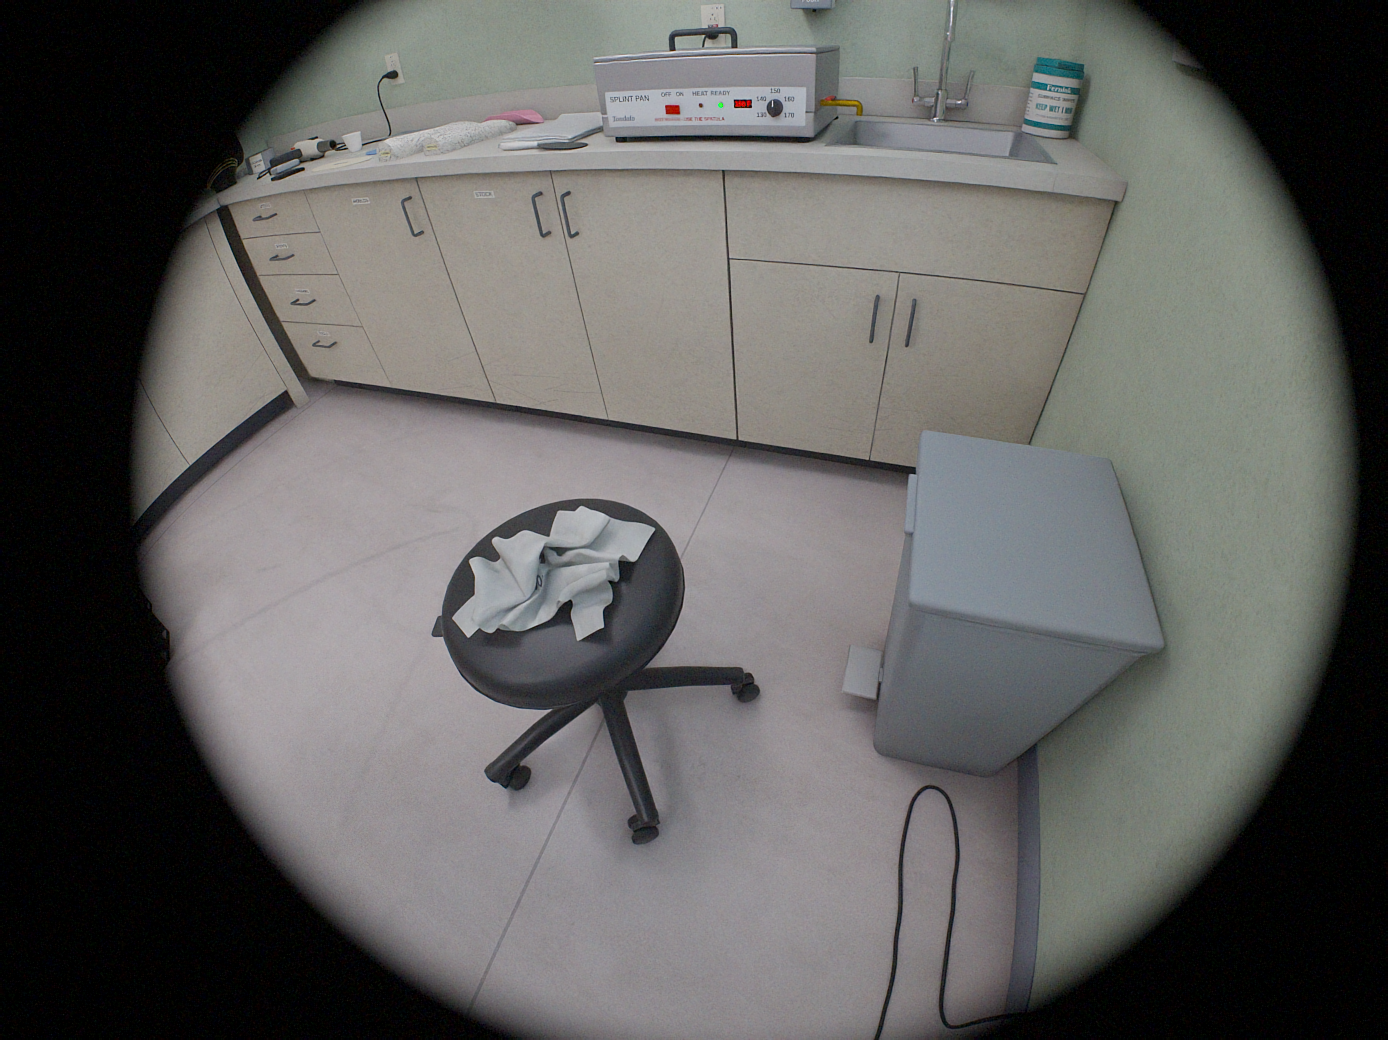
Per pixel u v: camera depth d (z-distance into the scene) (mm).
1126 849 554
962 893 829
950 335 1223
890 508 1526
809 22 1337
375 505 1600
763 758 1027
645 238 1275
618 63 1075
